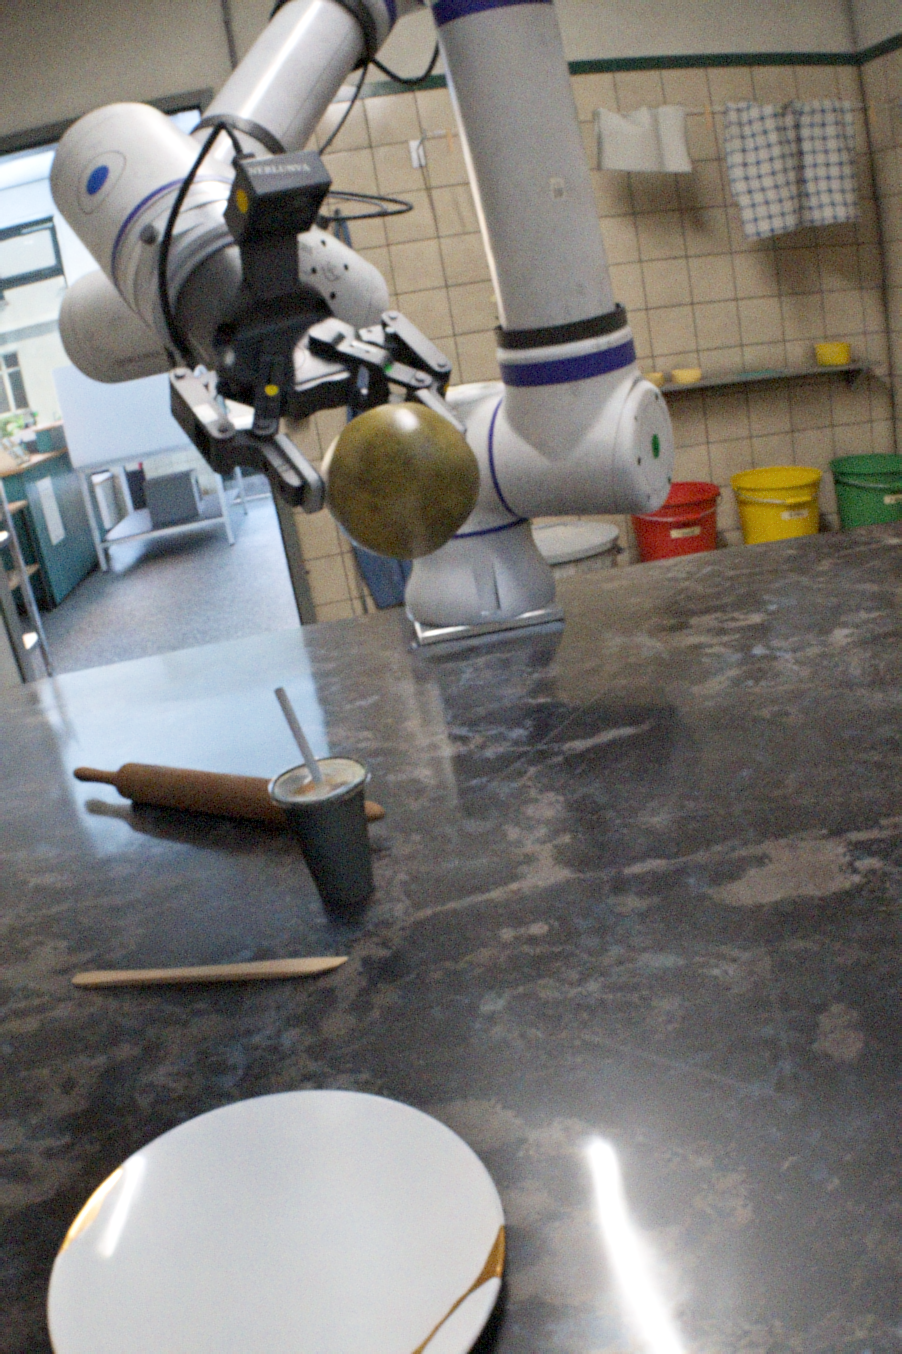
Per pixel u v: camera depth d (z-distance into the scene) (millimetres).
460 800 823
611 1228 407
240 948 663
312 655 1256
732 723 880
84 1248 401
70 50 2378
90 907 740
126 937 693
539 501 1138
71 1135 502
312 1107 480
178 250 480
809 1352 329
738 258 2895
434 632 1220
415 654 1195
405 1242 405
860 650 993
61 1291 375
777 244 2894
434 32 2525
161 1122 508
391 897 699
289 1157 460
